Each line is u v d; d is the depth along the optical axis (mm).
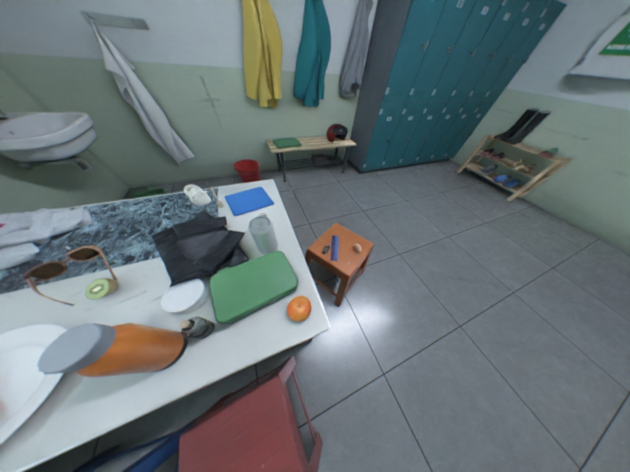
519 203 2166
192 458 437
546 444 772
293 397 813
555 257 1571
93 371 236
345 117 2084
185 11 1129
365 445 731
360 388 855
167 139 1487
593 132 1688
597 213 1784
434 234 1657
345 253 918
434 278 1320
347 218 1719
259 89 1463
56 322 396
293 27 1364
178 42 1211
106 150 1498
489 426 798
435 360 958
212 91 1468
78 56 1107
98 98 1266
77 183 1286
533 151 1931
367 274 1299
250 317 434
